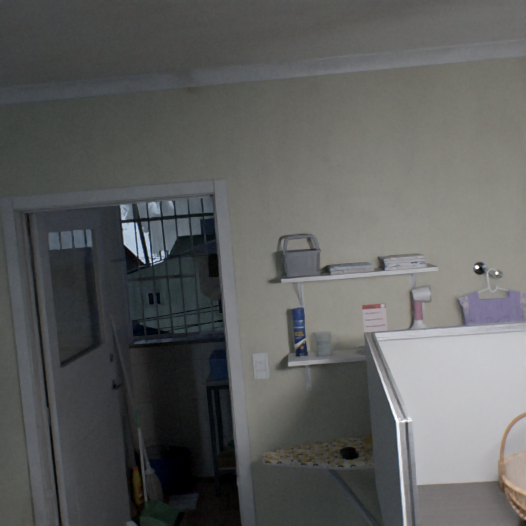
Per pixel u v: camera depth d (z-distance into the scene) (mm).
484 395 2706
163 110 3227
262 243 3250
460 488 2686
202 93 3215
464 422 2719
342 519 3324
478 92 3162
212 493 5077
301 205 3231
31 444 3351
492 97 3161
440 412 2724
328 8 2359
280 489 3327
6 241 3288
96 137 3249
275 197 3233
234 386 3290
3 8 2077
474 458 2727
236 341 3275
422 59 3145
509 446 2713
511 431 2708
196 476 5417
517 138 3169
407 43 2980
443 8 2479
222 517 4657
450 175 3193
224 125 3220
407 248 3224
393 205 3213
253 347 3286
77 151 3257
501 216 3196
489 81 3157
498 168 3182
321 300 3257
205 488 5181
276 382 3292
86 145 3253
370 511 3316
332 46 2920
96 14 2211
